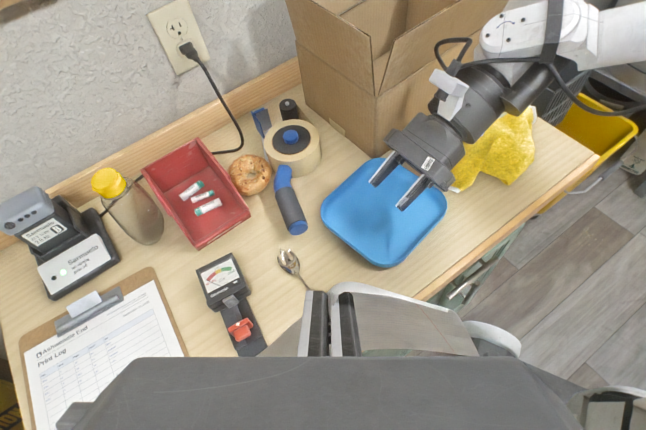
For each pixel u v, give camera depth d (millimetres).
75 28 550
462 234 625
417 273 598
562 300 1435
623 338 1347
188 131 766
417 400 77
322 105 758
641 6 429
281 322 579
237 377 84
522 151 661
